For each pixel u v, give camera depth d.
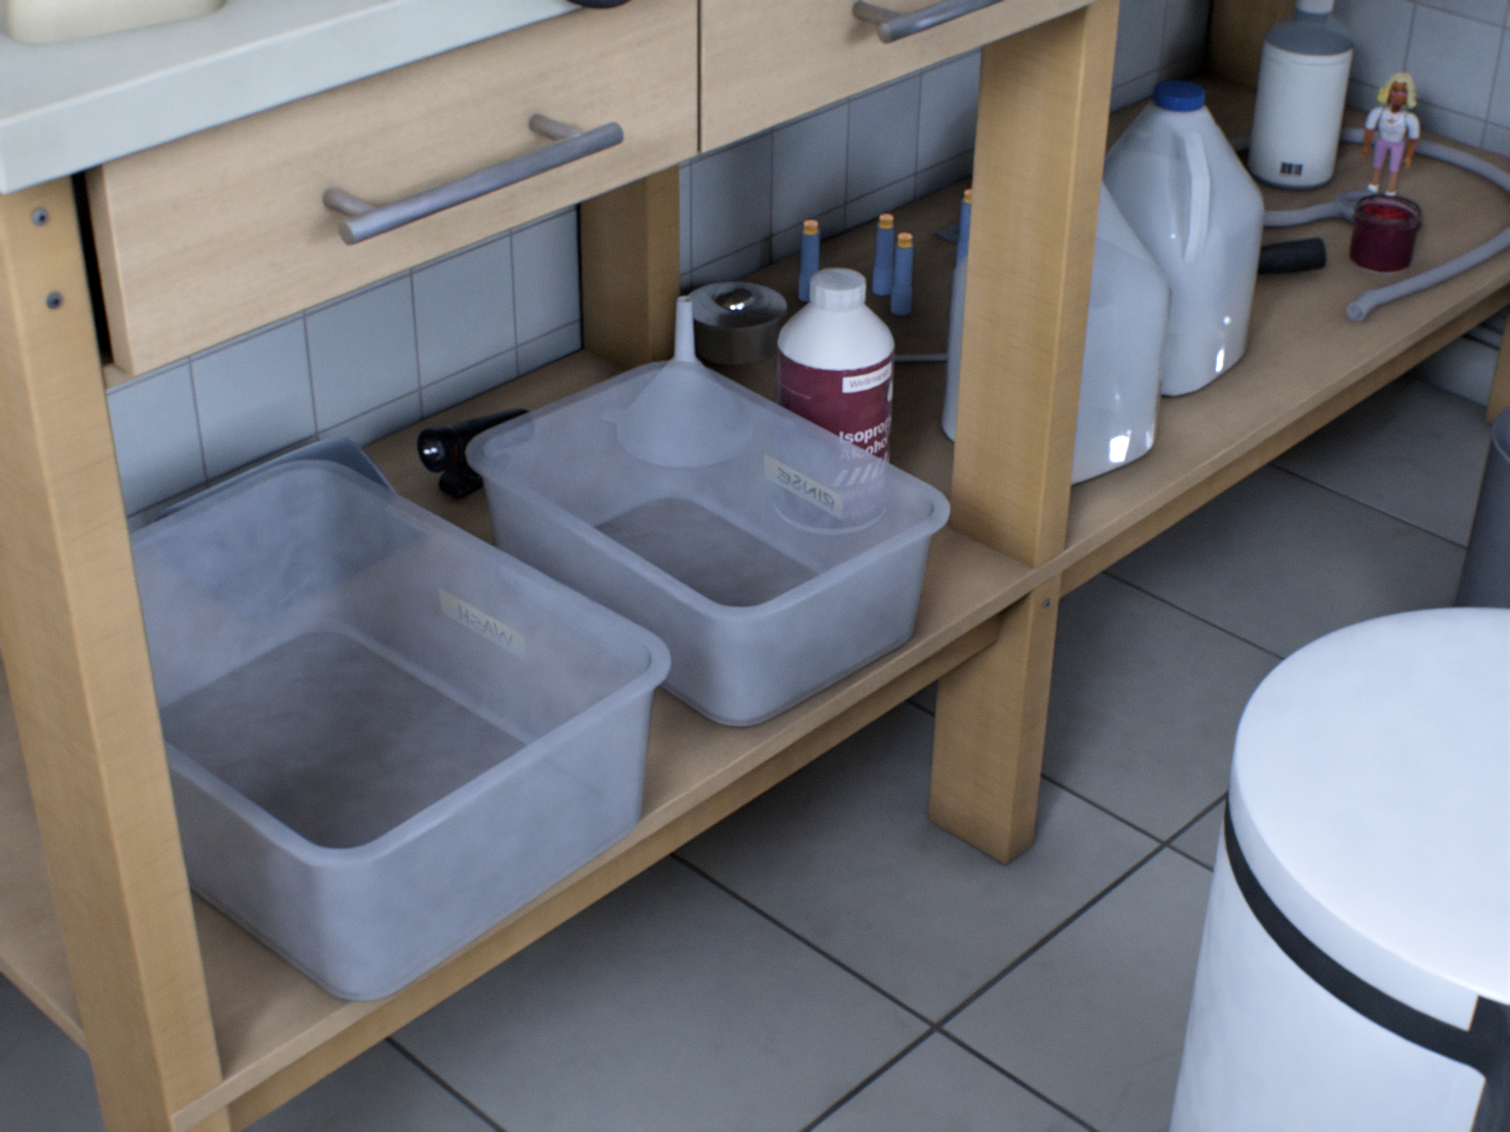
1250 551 2.294
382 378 1.856
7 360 0.990
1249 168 2.350
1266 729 1.060
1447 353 2.568
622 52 1.145
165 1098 1.232
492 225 1.126
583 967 1.772
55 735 1.128
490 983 1.755
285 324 1.757
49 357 0.986
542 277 1.948
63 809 1.163
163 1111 1.241
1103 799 1.955
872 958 1.784
